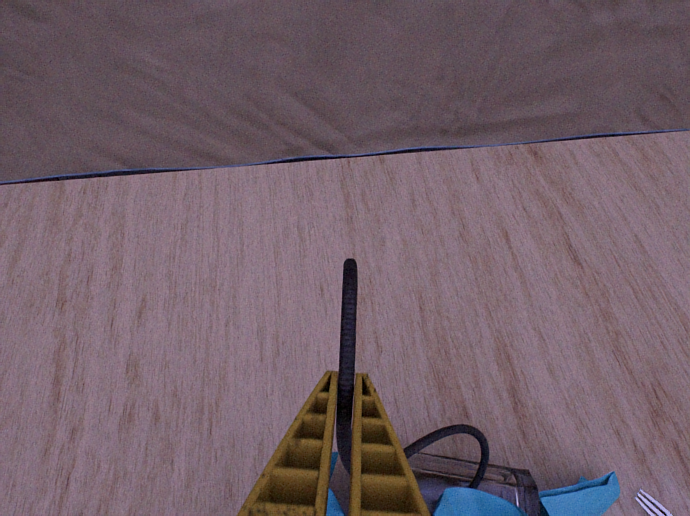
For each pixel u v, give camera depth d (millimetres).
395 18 509
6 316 509
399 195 618
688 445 455
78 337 499
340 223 590
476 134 653
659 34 571
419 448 284
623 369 495
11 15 458
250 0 473
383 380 482
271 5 482
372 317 520
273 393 472
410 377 484
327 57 535
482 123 638
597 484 409
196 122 575
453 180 635
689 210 617
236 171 633
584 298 541
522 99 614
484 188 628
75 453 437
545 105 629
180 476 428
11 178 608
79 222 580
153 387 472
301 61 536
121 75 520
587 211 611
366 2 490
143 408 460
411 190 623
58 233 570
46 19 465
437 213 603
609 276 558
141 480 426
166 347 495
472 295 539
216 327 509
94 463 432
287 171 636
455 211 606
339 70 549
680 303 541
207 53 508
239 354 493
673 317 530
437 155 660
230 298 529
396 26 516
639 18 549
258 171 634
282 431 452
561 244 582
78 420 453
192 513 413
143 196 605
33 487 420
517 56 563
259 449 443
